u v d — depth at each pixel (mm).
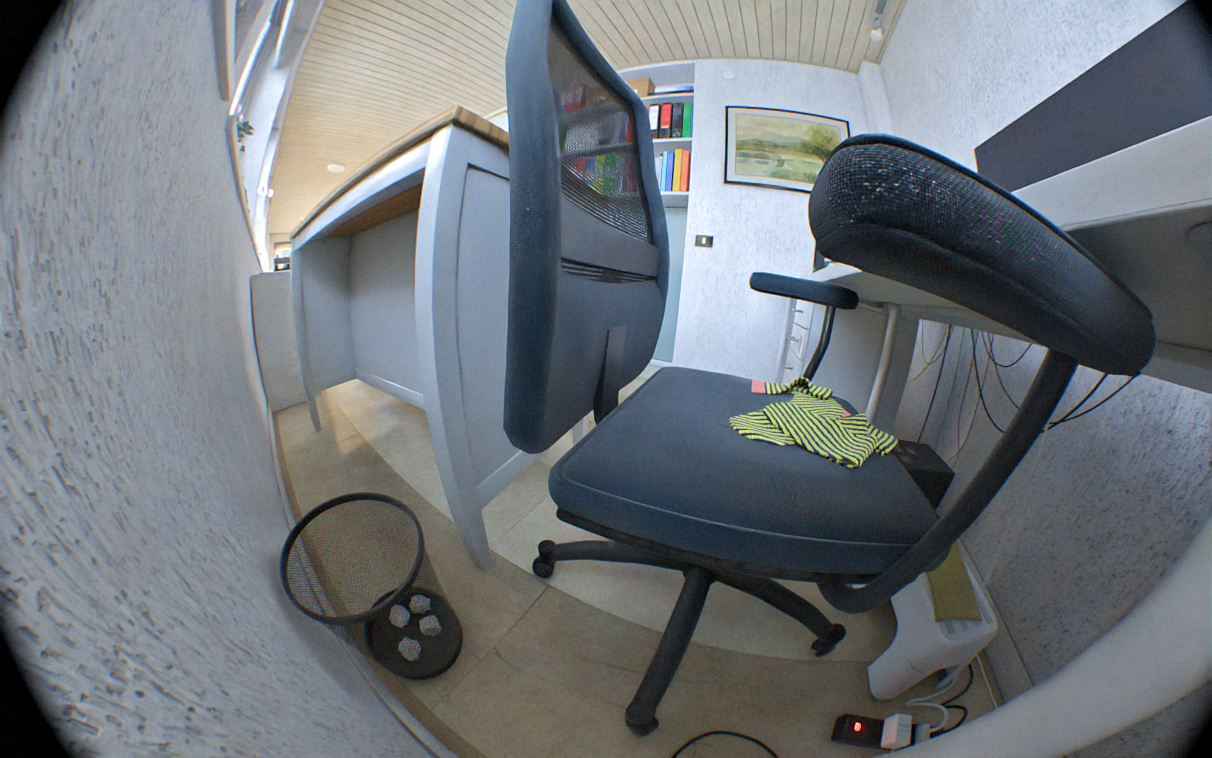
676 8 829
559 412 325
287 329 876
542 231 211
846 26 541
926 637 177
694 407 412
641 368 629
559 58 244
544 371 256
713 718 246
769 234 1601
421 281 352
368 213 616
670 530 220
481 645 353
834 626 319
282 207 2426
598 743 203
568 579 560
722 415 403
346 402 1151
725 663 360
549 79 184
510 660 339
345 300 923
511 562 578
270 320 758
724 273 1782
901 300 511
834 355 798
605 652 391
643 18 956
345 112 1191
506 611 446
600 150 397
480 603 448
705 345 1948
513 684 291
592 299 357
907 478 240
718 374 592
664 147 1777
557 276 235
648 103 1675
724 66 1301
